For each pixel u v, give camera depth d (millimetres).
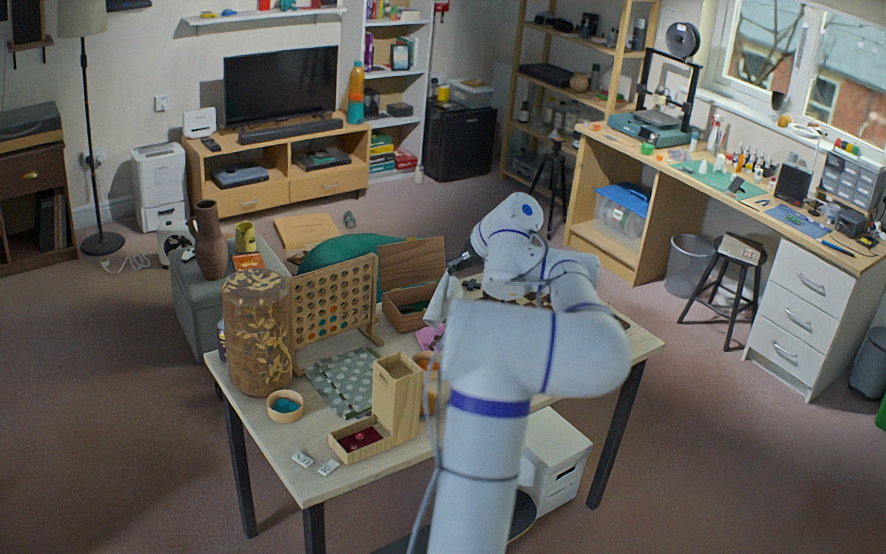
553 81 4415
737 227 3902
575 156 4853
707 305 3479
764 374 3276
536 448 2344
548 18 4412
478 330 970
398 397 1568
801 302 2994
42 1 3013
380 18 4347
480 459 975
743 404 3063
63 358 2891
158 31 3695
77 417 2586
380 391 1603
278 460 1557
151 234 3949
